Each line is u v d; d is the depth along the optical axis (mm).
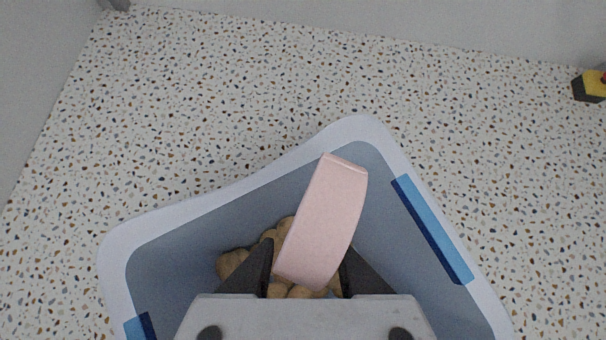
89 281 532
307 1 669
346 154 302
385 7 651
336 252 101
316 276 106
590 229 587
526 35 659
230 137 635
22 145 591
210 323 64
